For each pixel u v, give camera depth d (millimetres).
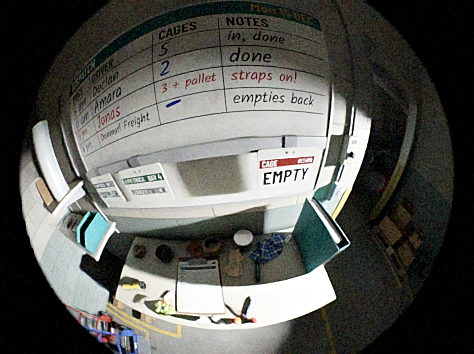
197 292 368
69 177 314
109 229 470
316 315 513
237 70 247
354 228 1336
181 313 263
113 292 554
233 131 338
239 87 273
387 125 2430
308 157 345
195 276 441
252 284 407
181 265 485
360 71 216
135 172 312
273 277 424
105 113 230
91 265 504
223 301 338
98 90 172
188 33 163
